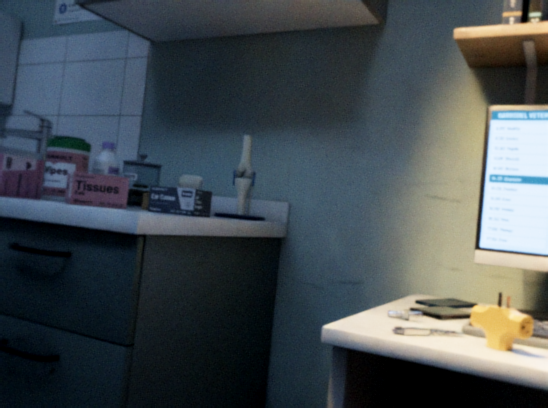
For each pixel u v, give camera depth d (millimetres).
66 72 1968
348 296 1417
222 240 1244
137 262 1000
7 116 2102
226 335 1289
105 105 1865
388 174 1393
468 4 1334
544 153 1070
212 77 1674
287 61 1556
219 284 1246
